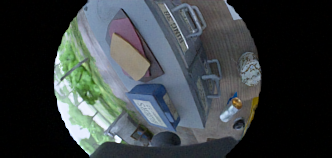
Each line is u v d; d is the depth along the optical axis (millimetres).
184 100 151
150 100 143
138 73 157
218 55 204
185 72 128
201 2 151
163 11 107
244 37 139
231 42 167
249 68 133
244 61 144
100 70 2887
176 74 130
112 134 3316
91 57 2791
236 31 145
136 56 137
